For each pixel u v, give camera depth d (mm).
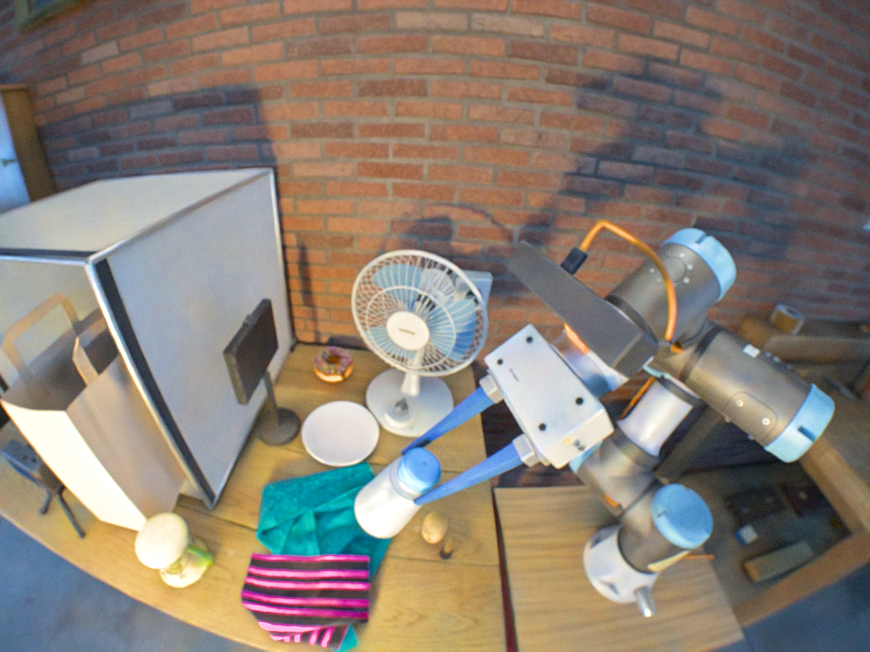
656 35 450
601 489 394
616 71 506
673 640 268
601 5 456
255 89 664
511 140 621
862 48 273
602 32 479
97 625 718
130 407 434
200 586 401
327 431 679
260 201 675
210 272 513
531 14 498
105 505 427
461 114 618
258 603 378
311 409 743
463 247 754
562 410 205
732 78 436
